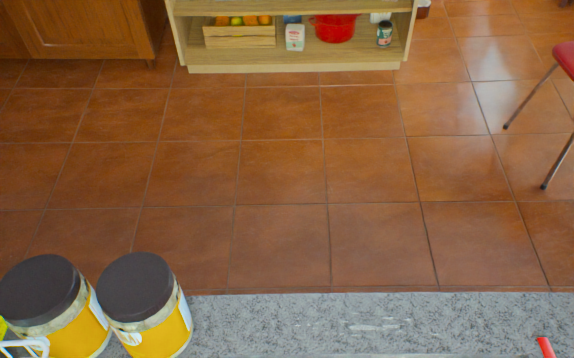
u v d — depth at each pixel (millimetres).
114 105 2450
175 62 2670
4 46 2470
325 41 2589
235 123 2357
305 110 2408
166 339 683
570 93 2441
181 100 2469
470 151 2212
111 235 1957
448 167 2154
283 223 1977
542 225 1953
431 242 1908
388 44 2554
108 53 2492
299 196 2065
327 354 750
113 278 646
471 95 2453
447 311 789
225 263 1864
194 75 2595
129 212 2028
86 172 2171
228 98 2474
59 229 1981
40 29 2402
